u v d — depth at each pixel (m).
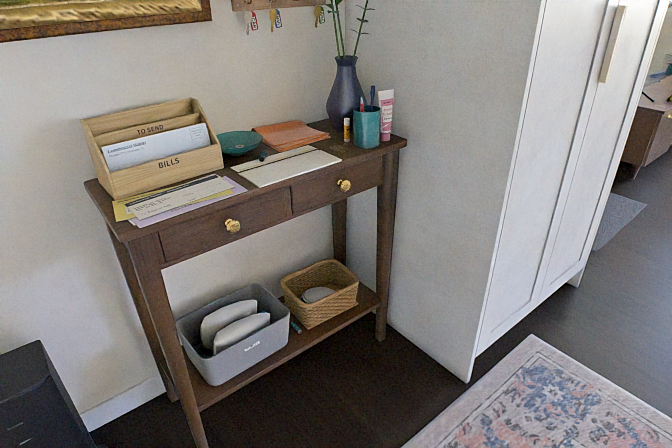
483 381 1.464
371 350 1.601
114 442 1.289
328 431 1.318
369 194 1.536
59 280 1.097
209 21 1.086
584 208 1.562
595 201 1.614
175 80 1.090
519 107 0.986
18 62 0.872
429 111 1.198
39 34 0.839
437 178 1.258
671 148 3.347
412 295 1.535
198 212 0.901
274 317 1.405
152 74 1.050
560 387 1.433
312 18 1.268
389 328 1.698
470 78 1.061
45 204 1.009
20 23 0.810
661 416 1.324
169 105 1.046
